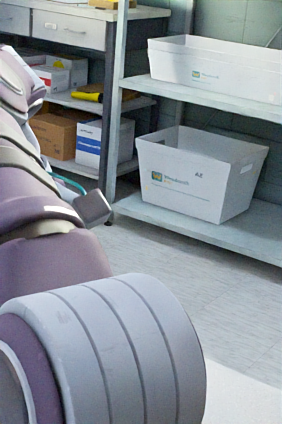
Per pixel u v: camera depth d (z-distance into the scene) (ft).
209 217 10.179
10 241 0.928
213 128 11.414
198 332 8.100
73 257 0.955
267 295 9.061
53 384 0.768
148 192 10.664
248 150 10.679
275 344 7.991
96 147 11.378
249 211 10.723
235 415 2.208
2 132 1.114
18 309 0.840
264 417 2.210
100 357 0.788
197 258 9.916
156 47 9.936
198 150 11.144
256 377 7.367
